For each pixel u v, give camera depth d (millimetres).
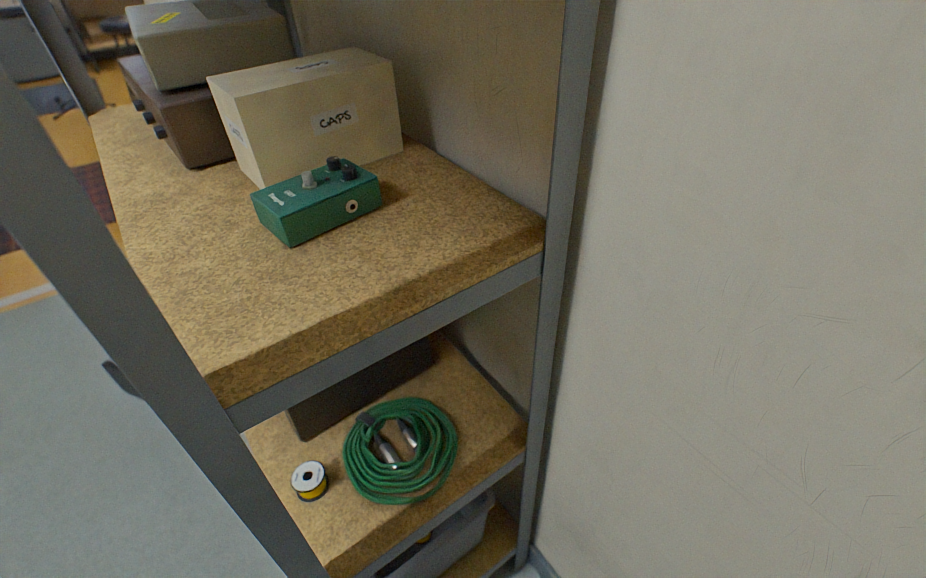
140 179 621
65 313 1857
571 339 618
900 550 365
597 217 488
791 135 311
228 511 1241
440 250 482
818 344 353
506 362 809
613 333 543
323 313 414
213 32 589
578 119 419
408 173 615
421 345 821
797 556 453
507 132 553
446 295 440
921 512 340
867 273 307
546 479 873
